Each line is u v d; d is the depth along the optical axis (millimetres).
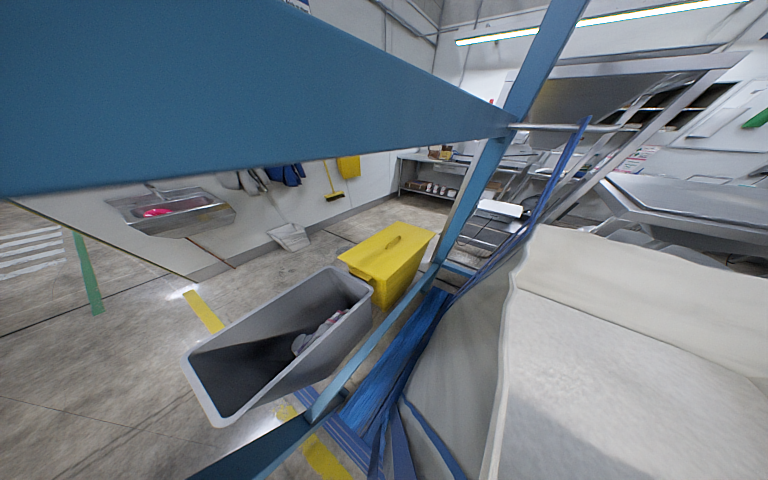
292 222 1781
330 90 65
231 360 538
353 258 744
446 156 2334
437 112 129
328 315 944
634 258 468
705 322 483
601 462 360
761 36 1180
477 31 1523
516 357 521
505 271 444
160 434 731
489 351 258
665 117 515
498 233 2221
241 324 518
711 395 463
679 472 353
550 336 578
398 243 850
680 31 1298
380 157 2298
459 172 2288
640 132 560
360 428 686
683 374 502
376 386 797
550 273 630
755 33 1183
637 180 789
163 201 973
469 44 1862
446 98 128
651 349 558
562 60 561
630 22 1368
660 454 372
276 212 1591
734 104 1373
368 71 72
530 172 1890
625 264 488
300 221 1851
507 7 1603
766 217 467
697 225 461
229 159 53
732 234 440
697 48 447
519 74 368
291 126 61
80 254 1631
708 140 1536
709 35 1258
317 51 56
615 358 529
